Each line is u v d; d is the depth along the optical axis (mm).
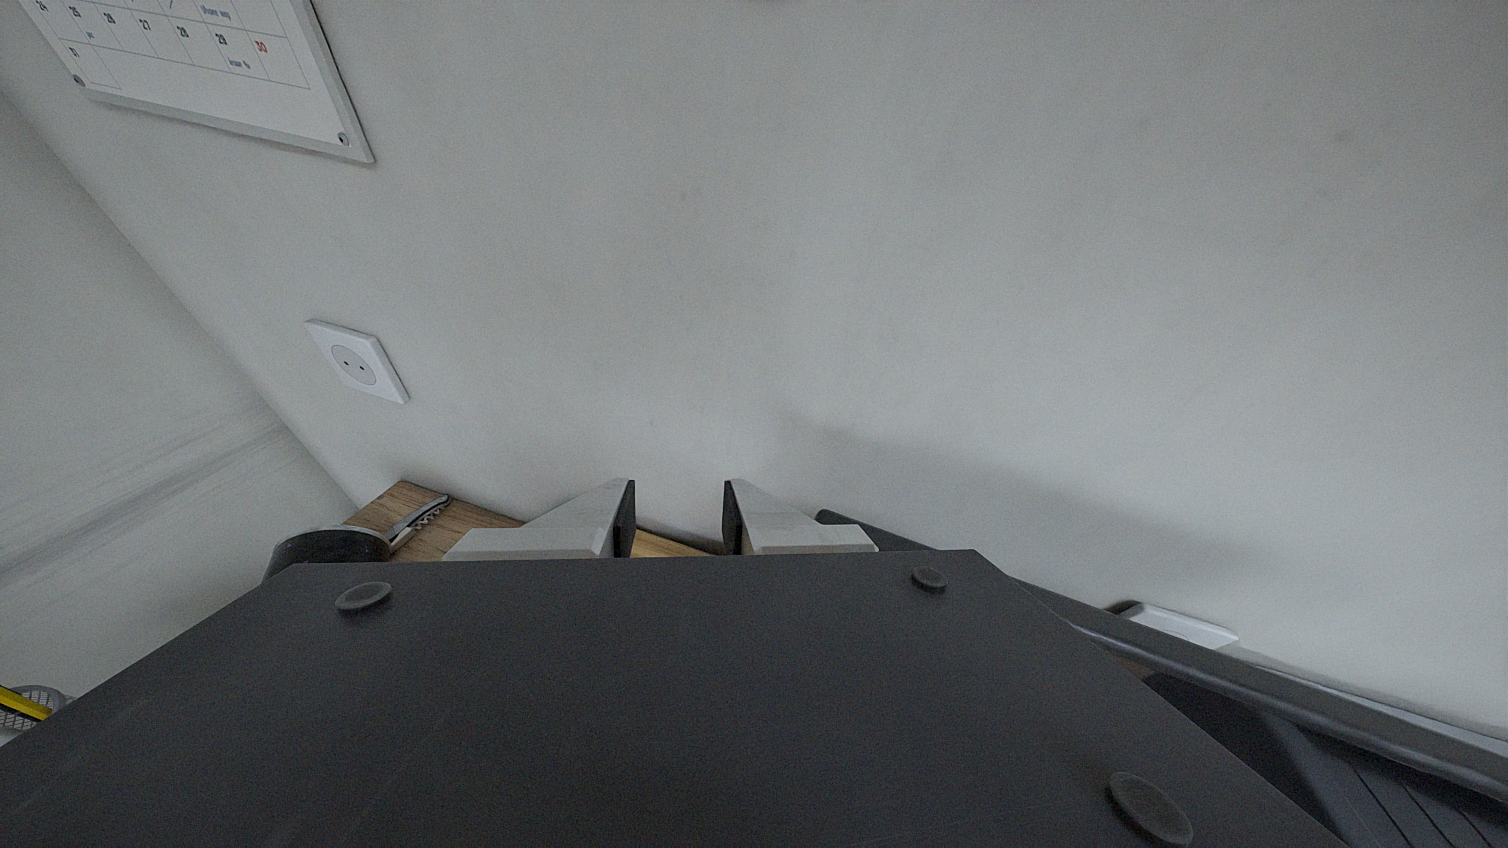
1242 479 255
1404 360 193
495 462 500
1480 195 153
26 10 268
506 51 216
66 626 450
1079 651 57
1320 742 175
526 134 241
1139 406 244
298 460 629
